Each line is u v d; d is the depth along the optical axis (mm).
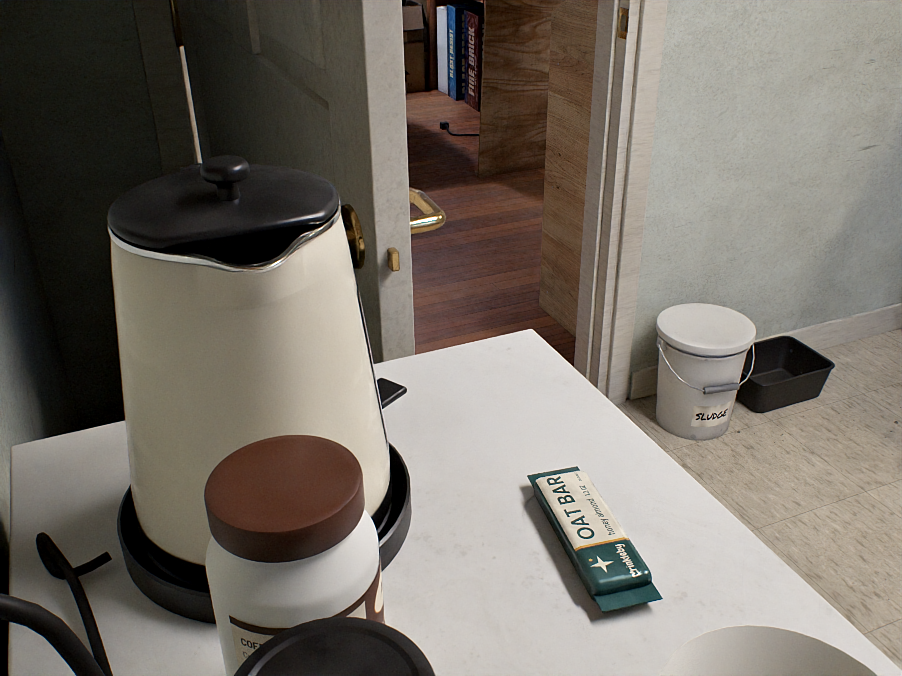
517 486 595
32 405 1018
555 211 2563
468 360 741
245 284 409
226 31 1194
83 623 494
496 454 626
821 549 1822
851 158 2255
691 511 571
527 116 3806
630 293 2139
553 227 2594
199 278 416
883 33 2111
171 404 449
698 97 1976
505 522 563
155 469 473
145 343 442
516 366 732
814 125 2154
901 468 2054
